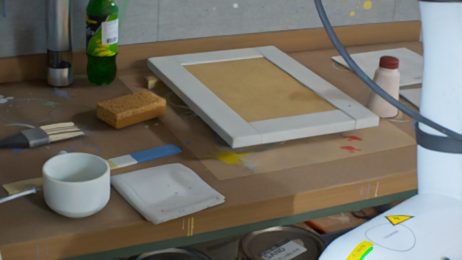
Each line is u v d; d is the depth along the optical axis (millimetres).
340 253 742
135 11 1659
